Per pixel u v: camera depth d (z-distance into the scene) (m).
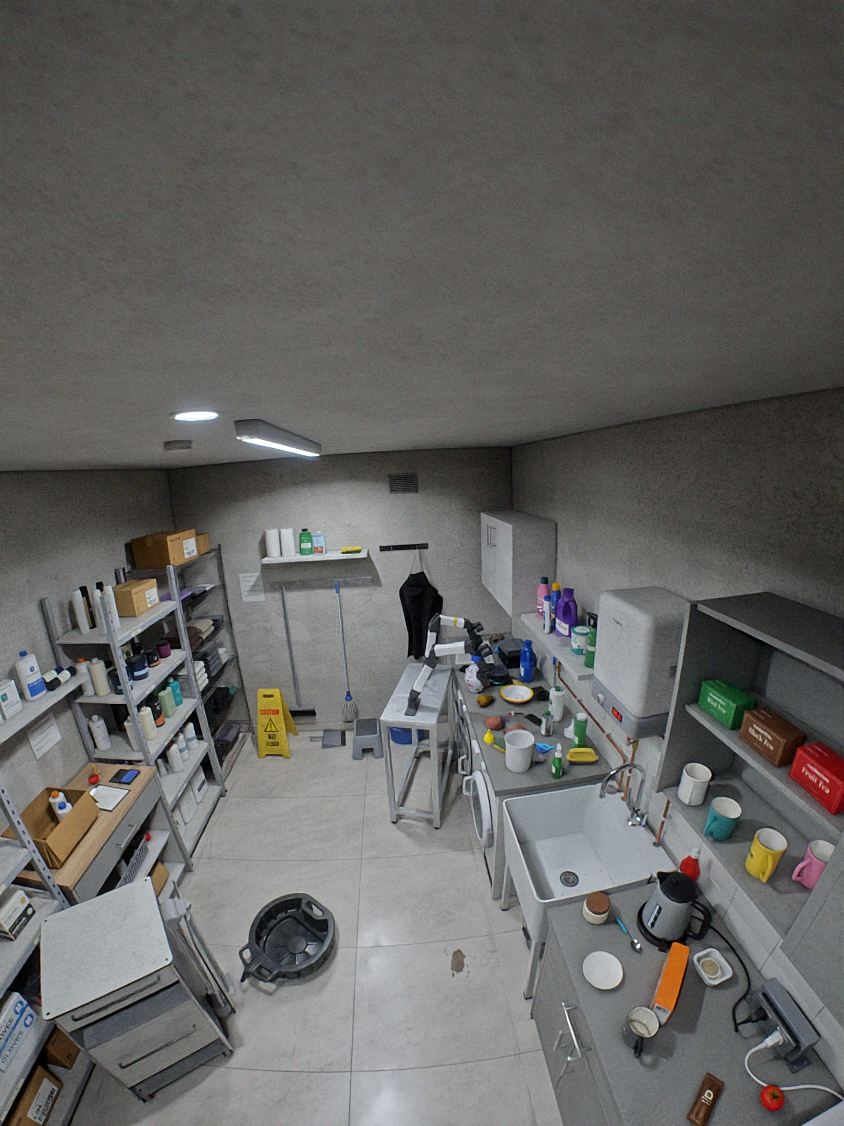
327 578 3.474
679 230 0.256
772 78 0.110
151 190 0.191
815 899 0.500
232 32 0.104
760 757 0.743
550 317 0.471
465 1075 1.120
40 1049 0.798
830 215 0.195
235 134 0.162
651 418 1.458
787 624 0.746
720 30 0.095
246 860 2.269
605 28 0.106
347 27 0.110
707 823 0.829
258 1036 1.259
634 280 0.353
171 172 0.180
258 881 2.118
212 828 2.516
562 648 2.062
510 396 1.037
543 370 0.753
